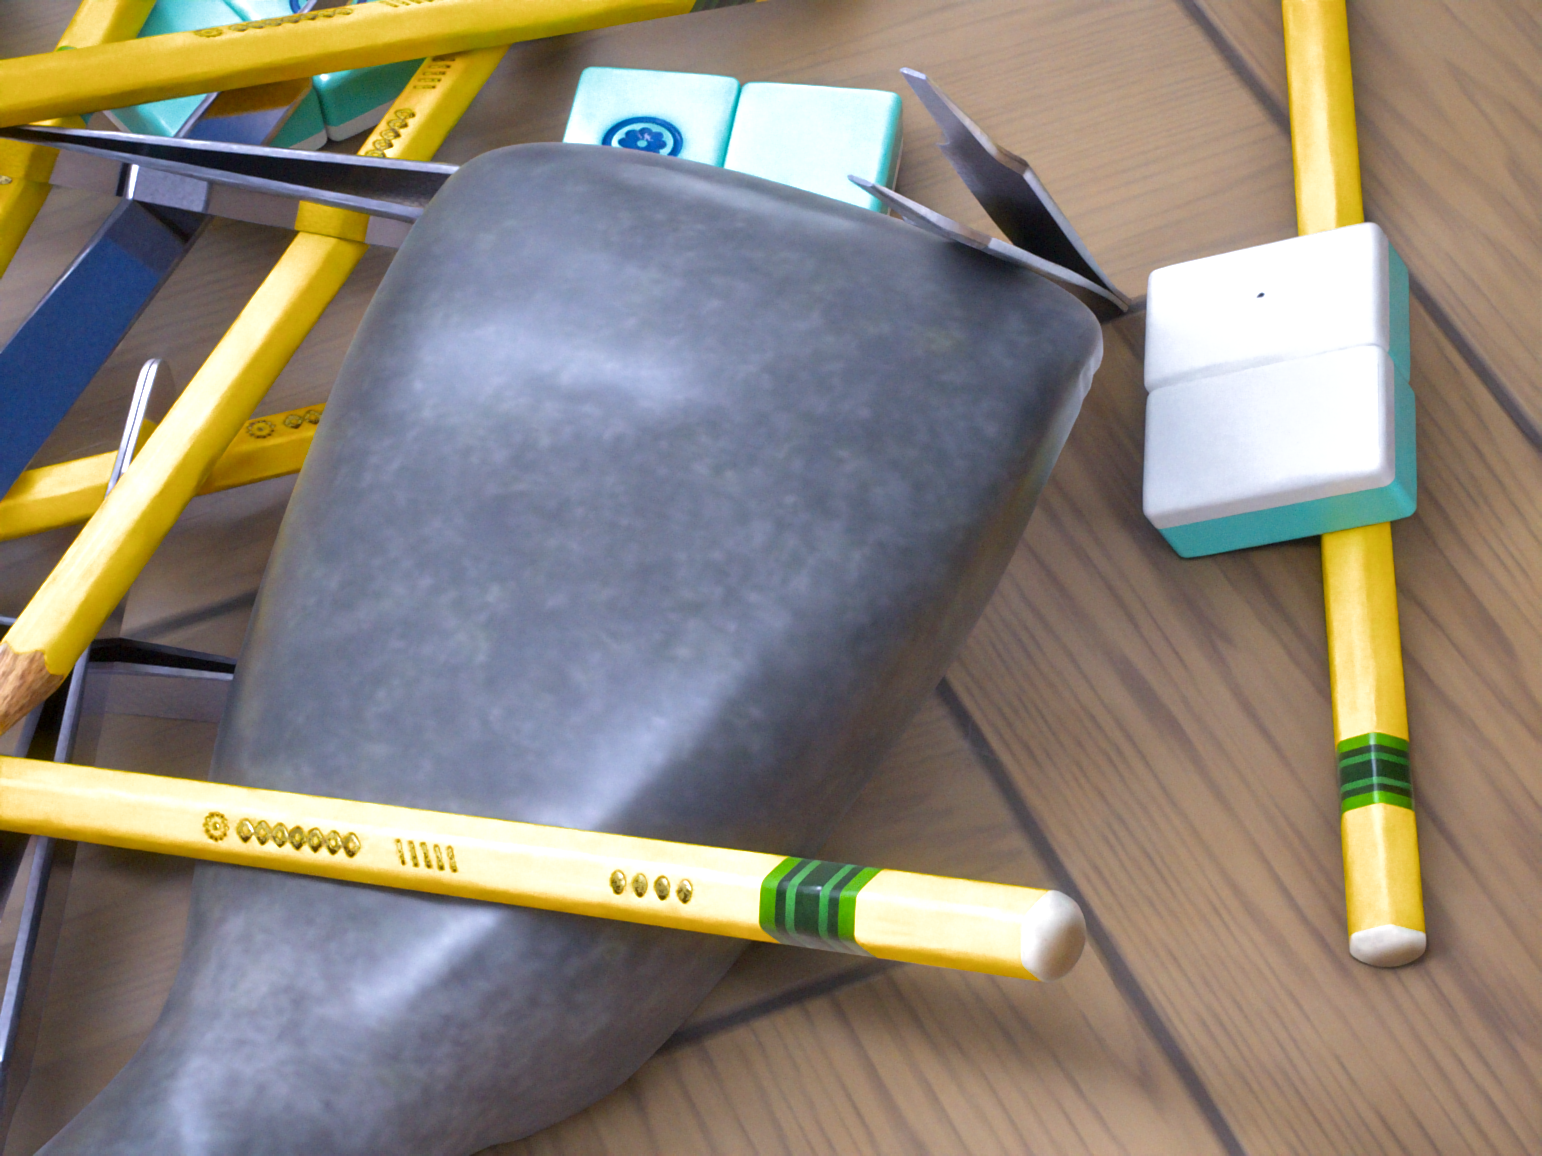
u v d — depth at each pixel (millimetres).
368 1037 317
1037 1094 348
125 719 378
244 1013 318
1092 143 422
